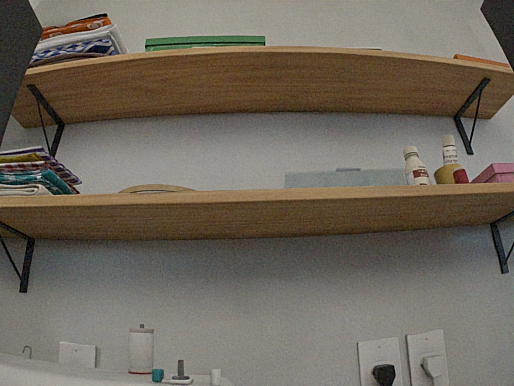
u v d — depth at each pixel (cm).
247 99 69.0
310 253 59.8
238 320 54.1
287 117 73.3
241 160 68.0
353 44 86.3
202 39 61.3
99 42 60.3
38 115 66.5
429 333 52.4
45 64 59.1
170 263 58.0
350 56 57.9
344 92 67.7
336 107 72.6
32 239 57.2
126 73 58.5
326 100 70.2
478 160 70.5
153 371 22.3
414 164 56.4
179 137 70.1
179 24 88.3
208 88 64.9
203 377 25.5
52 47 61.4
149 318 53.4
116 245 59.0
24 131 70.5
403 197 44.7
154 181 65.3
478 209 52.5
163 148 68.8
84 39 61.0
